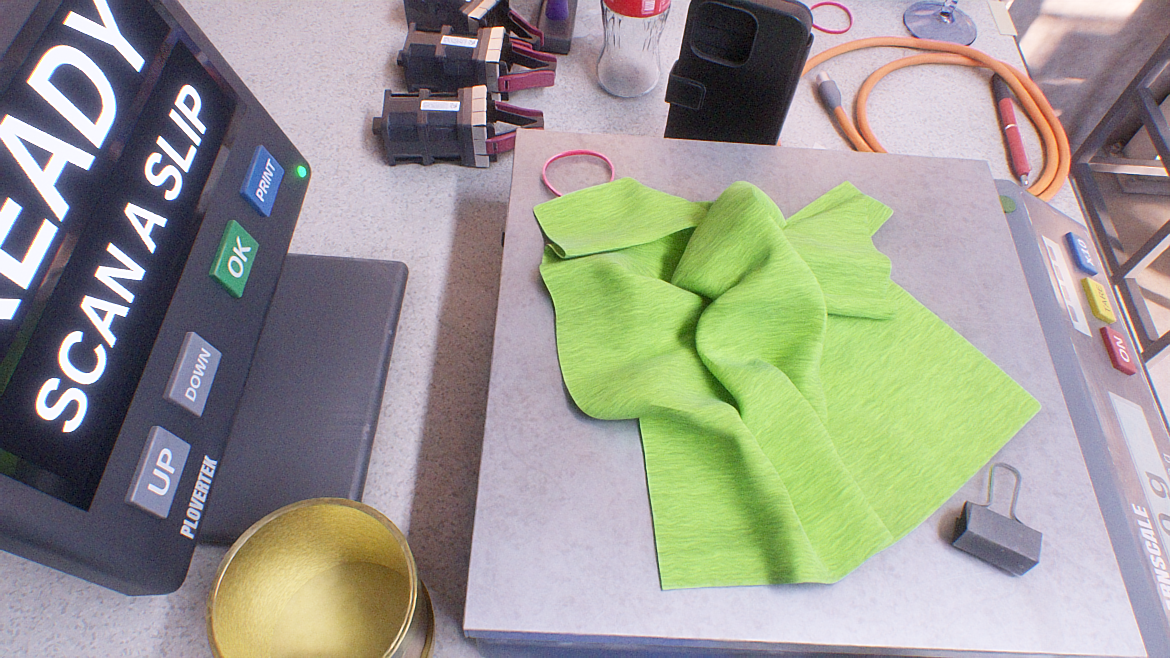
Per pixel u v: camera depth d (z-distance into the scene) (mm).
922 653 360
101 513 333
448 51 605
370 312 503
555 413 401
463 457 475
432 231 564
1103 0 1647
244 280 429
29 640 407
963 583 368
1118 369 482
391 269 522
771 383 394
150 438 360
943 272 465
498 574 357
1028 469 401
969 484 395
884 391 417
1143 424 466
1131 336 555
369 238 557
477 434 484
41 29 332
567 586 356
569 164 491
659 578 360
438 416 488
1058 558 378
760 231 399
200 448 391
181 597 423
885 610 359
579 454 390
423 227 565
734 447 371
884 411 411
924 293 456
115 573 343
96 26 358
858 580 366
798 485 380
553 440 393
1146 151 1873
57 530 314
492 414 398
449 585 435
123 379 350
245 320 432
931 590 365
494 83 613
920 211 489
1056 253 512
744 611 355
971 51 683
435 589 434
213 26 663
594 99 646
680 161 499
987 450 403
